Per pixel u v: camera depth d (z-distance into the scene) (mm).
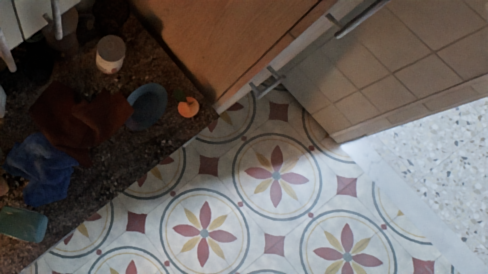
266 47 1026
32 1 778
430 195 2198
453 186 2204
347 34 1779
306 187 2222
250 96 2336
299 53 2083
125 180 1359
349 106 2023
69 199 1351
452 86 1544
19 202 1353
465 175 2215
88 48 1461
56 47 1361
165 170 2261
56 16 765
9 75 1442
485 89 1458
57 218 1339
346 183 2221
